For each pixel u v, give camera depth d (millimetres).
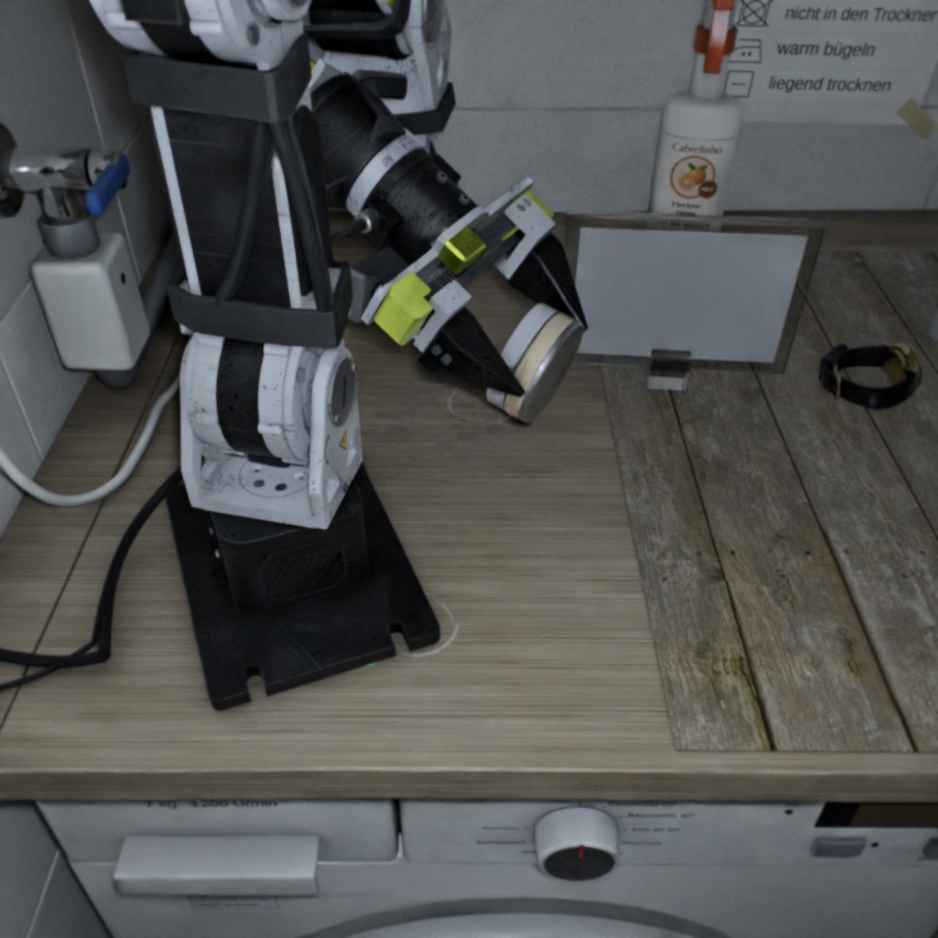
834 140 892
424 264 517
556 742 467
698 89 779
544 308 554
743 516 592
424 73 540
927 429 660
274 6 343
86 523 589
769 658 506
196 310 435
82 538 579
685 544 573
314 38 521
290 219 406
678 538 577
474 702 485
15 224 605
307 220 389
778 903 638
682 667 501
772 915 650
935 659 506
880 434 656
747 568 557
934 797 469
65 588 547
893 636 518
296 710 481
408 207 527
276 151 386
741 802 542
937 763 459
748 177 917
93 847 580
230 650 499
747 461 634
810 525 586
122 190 790
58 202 579
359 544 517
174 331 763
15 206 586
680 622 525
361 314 599
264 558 492
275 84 353
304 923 662
